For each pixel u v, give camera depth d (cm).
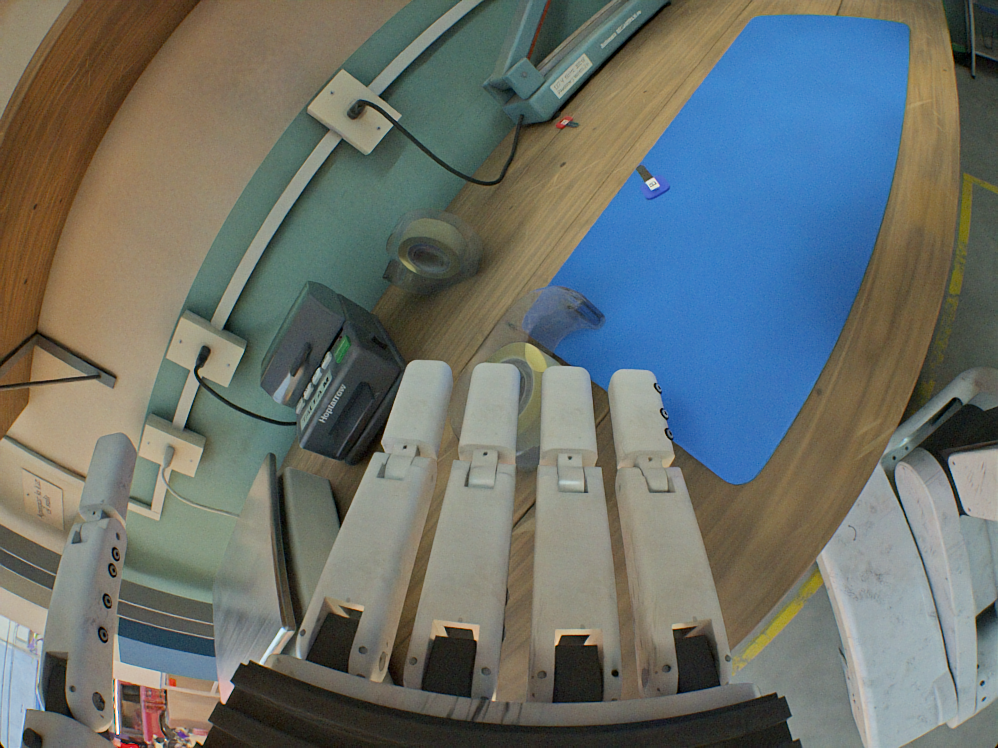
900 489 32.6
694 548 6.2
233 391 51.4
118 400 40.2
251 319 48.6
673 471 8.1
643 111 32.8
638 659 5.2
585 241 29.7
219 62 28.8
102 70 15.2
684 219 23.6
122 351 38.3
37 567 26.3
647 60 37.0
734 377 17.5
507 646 19.6
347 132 40.6
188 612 51.4
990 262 39.6
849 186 15.0
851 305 13.8
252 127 36.3
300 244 47.7
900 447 44.2
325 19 32.7
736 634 12.2
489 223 43.1
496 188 46.4
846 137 15.5
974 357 42.9
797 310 16.0
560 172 37.8
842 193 15.3
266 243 44.0
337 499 40.7
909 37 10.2
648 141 30.2
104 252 31.3
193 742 167.1
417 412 9.5
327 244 49.8
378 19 36.0
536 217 36.9
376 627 5.1
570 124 41.1
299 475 37.2
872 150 13.9
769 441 15.0
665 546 6.3
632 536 6.9
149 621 45.7
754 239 19.2
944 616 18.3
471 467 8.4
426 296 45.7
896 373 11.3
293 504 32.7
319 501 36.0
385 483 7.8
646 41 39.8
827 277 15.1
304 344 37.7
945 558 19.8
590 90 42.8
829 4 17.9
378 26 36.7
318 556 29.1
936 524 22.3
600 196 31.6
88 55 11.4
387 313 52.0
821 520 12.0
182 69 26.4
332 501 37.6
